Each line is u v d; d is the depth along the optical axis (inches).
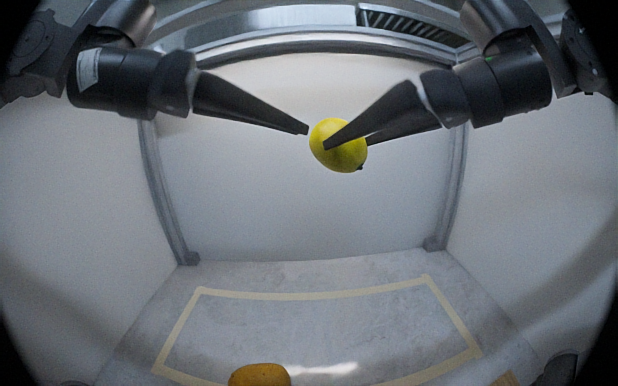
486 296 10.10
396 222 18.50
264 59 12.99
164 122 14.61
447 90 3.39
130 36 2.61
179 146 15.58
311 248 19.58
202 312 12.88
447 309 10.71
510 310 7.03
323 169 16.53
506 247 9.11
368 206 17.81
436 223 18.65
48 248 3.62
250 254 19.98
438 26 14.79
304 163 16.35
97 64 2.00
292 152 16.00
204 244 19.66
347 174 16.68
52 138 4.00
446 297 11.91
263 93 14.12
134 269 12.03
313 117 14.91
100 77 2.24
